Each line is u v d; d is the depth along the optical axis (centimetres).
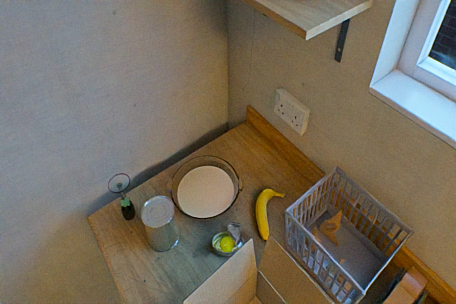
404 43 85.8
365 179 98.1
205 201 110.8
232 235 100.0
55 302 140.7
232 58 134.3
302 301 72.7
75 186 118.1
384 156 89.1
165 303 90.2
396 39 81.1
